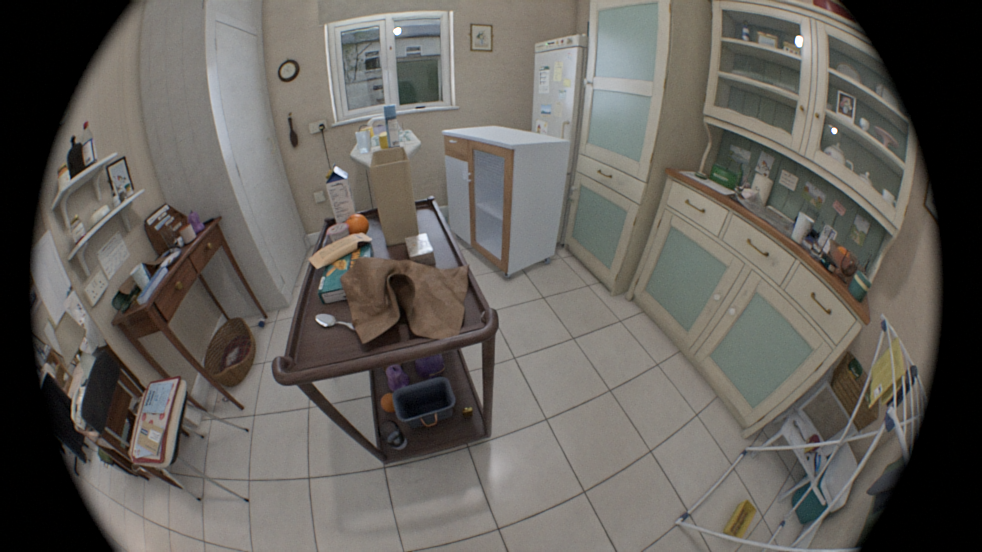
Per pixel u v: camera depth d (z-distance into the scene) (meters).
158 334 0.696
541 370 1.259
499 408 1.109
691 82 0.835
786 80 0.468
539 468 0.897
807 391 0.702
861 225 0.342
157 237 0.687
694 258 1.089
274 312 1.534
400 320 0.530
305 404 1.060
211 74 0.592
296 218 1.953
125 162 0.383
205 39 0.419
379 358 0.377
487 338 0.421
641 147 1.111
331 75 1.517
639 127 1.074
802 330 0.563
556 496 0.803
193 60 0.452
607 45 1.007
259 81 1.121
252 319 1.471
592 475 0.854
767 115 0.680
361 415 1.054
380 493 0.798
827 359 0.435
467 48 1.642
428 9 1.300
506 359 1.313
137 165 0.488
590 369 1.251
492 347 0.545
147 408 0.407
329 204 2.085
